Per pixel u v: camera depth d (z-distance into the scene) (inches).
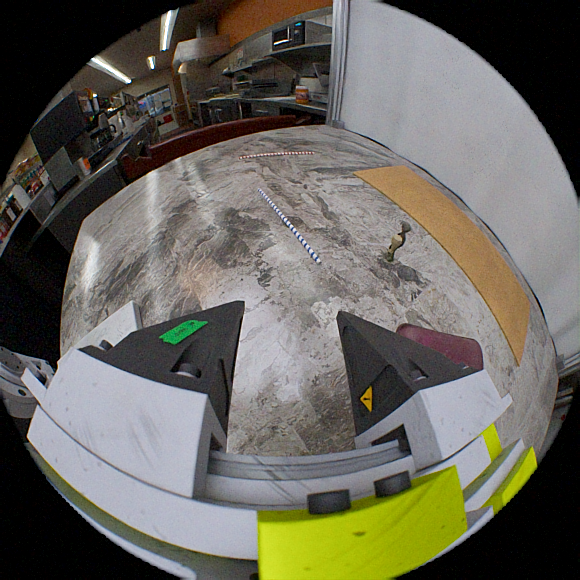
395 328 8.19
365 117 19.80
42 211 13.12
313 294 9.03
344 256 10.11
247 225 11.22
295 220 11.41
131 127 43.91
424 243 10.90
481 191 11.86
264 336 8.09
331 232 10.95
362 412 2.36
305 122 32.07
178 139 23.23
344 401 6.76
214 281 9.36
